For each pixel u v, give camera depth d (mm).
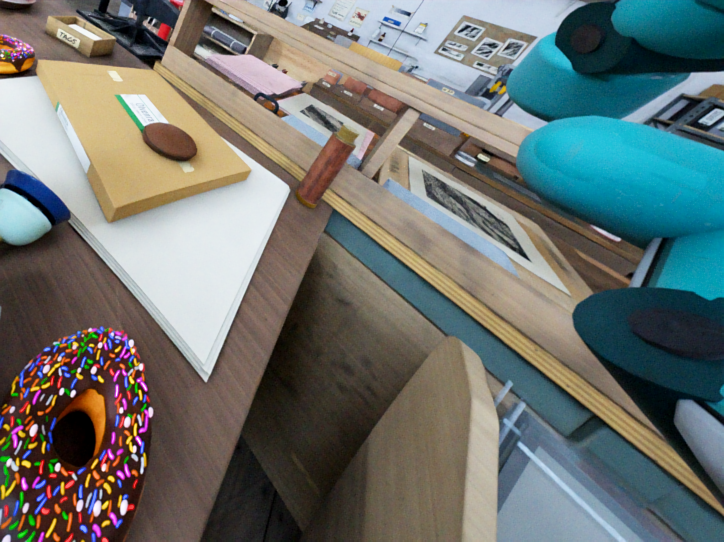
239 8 814
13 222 301
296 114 1042
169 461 253
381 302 697
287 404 832
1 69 571
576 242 1864
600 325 52
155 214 423
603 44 79
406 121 635
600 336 51
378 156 665
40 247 338
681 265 56
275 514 953
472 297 595
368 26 5152
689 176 60
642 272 58
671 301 52
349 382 746
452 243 605
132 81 704
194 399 286
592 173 64
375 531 351
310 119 1060
